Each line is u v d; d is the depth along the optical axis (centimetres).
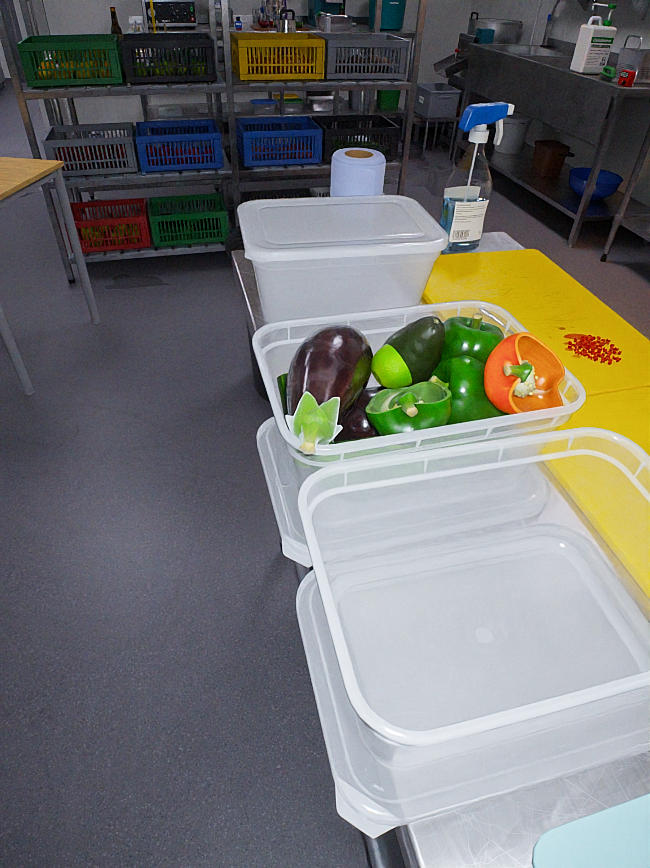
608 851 34.2
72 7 436.5
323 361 48.8
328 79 256.1
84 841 106.4
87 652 136.2
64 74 228.7
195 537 164.1
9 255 307.6
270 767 118.0
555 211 387.6
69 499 173.6
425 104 449.6
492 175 447.2
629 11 336.5
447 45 524.9
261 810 111.8
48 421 201.5
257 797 113.6
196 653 137.1
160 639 139.5
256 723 124.9
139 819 109.7
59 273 291.8
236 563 157.7
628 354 80.4
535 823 37.0
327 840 108.2
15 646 136.5
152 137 251.0
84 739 120.8
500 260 103.9
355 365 50.6
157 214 301.9
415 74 258.0
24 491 175.5
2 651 135.4
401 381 53.4
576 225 328.1
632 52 290.0
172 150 282.4
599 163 303.9
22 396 212.1
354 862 105.5
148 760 118.2
